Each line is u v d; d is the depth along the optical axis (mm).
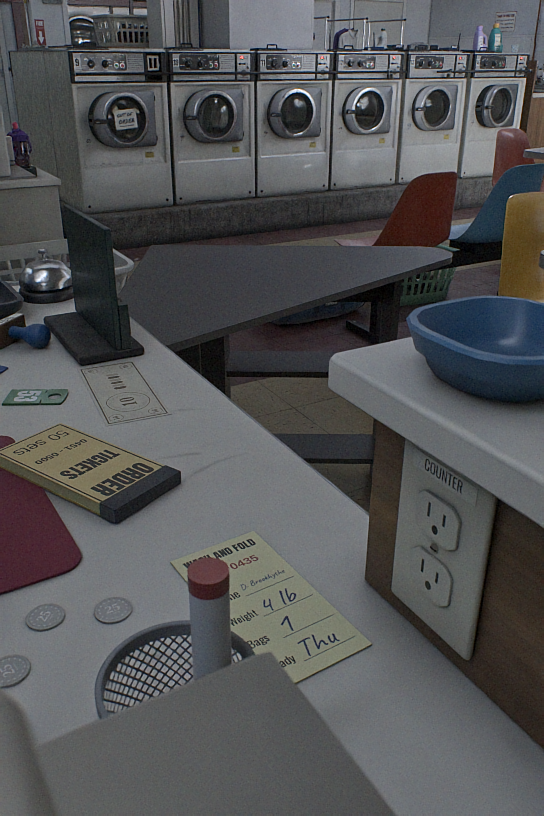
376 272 1849
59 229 2836
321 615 469
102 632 457
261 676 165
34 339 881
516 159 4911
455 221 6105
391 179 6252
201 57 5069
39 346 889
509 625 381
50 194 2770
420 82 6047
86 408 746
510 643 383
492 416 343
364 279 1791
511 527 364
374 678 424
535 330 402
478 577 386
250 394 2970
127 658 437
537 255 2614
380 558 477
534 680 373
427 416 350
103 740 149
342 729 392
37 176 2813
